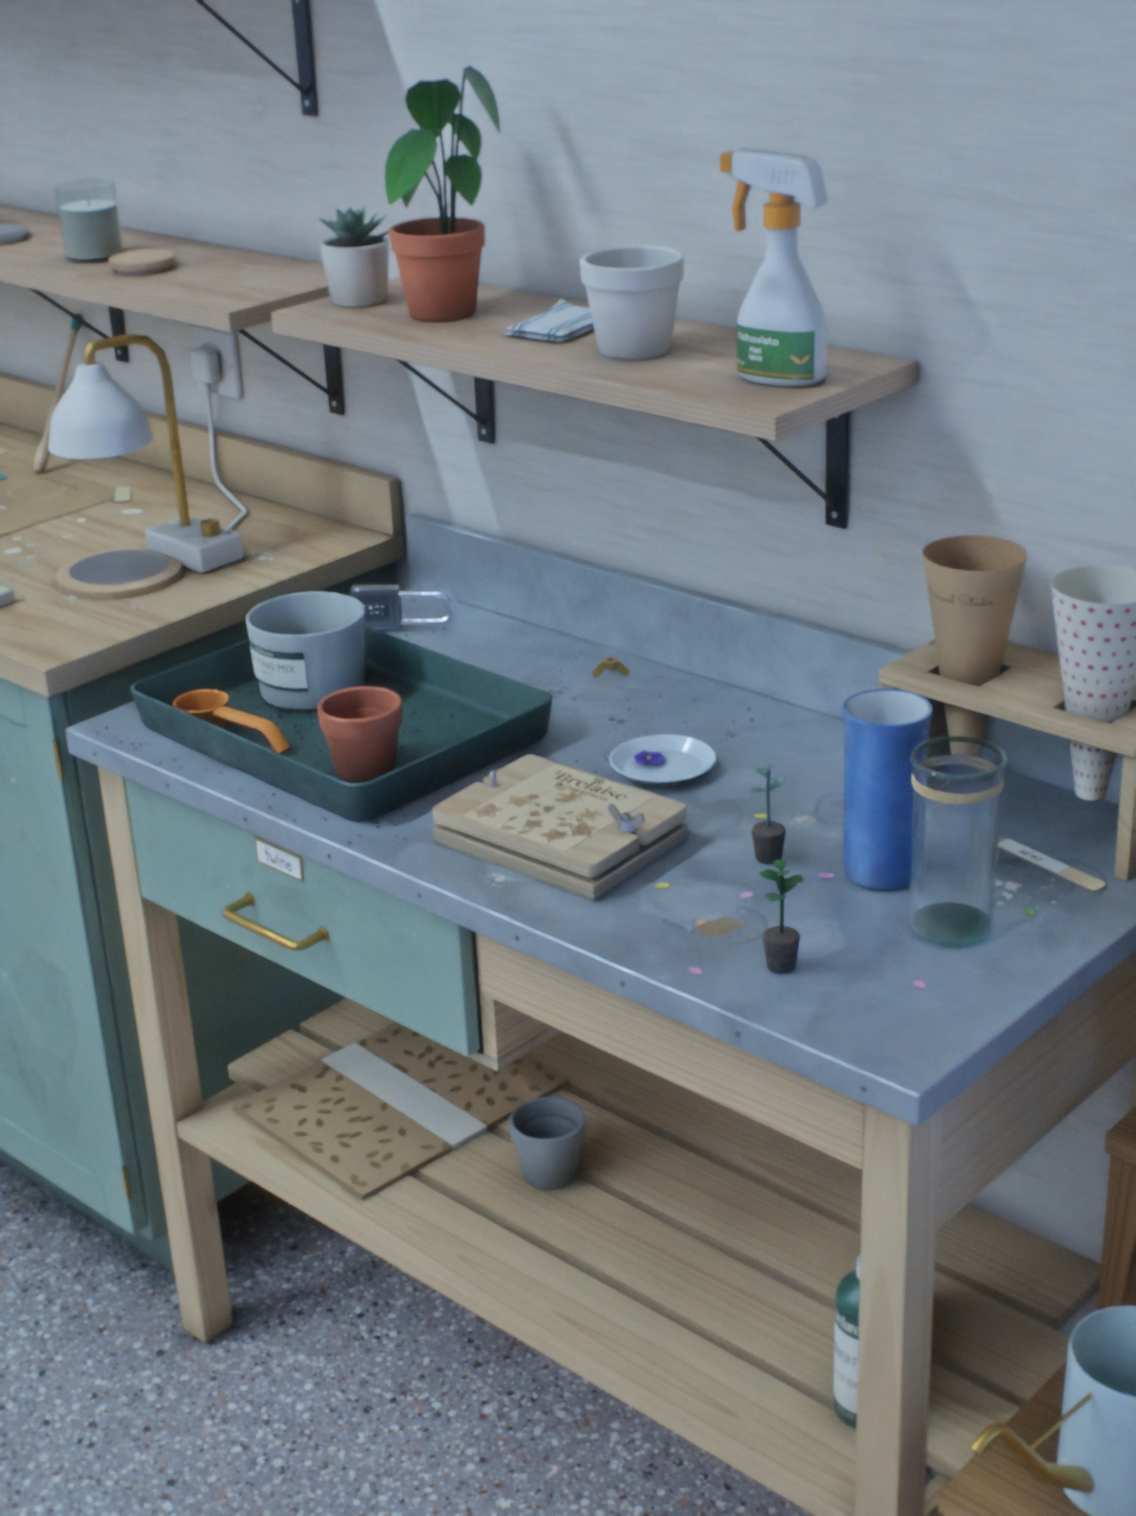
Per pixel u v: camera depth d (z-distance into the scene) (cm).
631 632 233.0
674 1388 199.3
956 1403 196.1
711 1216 222.1
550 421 232.3
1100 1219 219.0
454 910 188.0
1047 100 179.4
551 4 211.9
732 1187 226.3
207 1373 250.3
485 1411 242.9
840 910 182.4
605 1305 210.2
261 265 247.9
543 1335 206.6
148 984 233.7
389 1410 243.6
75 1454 239.3
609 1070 246.9
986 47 181.5
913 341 196.9
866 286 198.3
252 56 244.1
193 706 221.6
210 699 221.7
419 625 244.5
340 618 229.5
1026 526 195.6
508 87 219.5
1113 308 182.0
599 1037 184.0
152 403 280.8
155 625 231.5
